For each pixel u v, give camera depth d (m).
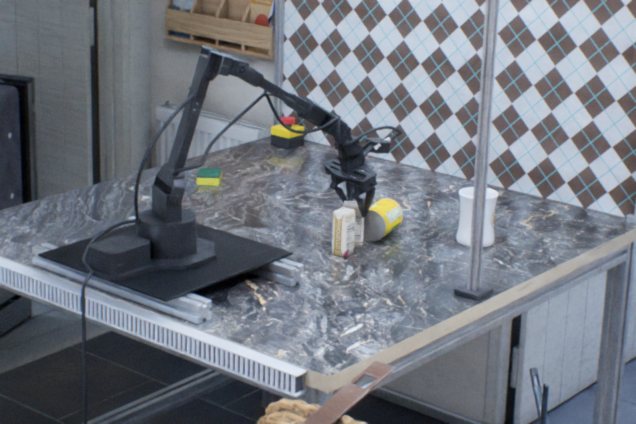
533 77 3.578
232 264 2.982
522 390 4.270
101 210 3.452
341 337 2.746
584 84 3.490
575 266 3.233
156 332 2.805
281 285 3.003
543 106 3.578
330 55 3.982
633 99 3.415
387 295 2.965
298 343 2.713
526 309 3.119
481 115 2.867
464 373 4.287
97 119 5.095
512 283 3.052
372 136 3.949
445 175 3.817
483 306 2.951
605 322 3.532
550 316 4.309
